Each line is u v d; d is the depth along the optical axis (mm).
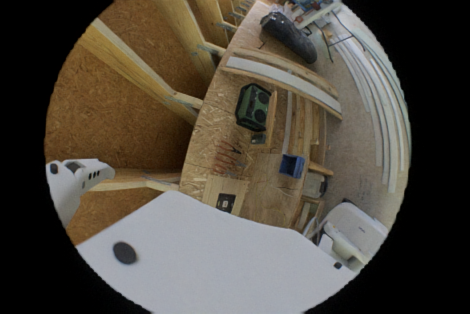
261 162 757
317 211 615
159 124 829
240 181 754
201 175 668
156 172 784
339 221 321
